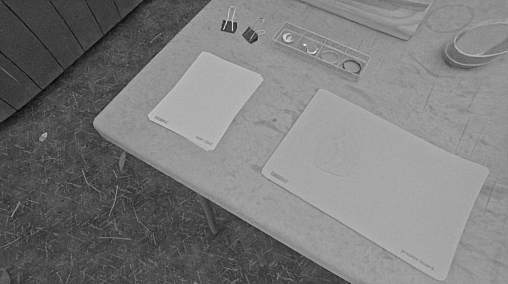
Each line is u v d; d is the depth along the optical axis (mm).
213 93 396
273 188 340
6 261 1018
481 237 316
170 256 1024
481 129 373
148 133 372
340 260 306
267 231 339
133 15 1557
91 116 1276
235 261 1016
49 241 1045
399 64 422
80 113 1283
